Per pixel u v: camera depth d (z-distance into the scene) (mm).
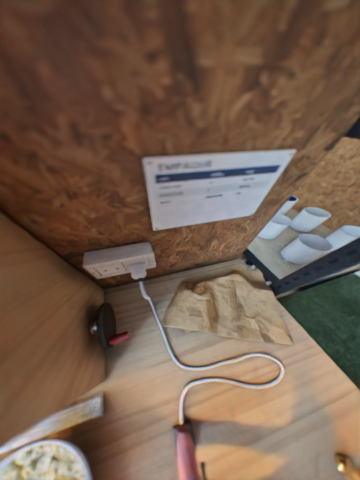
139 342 341
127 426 251
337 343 1003
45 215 195
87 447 235
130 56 107
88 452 232
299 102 162
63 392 181
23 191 164
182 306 363
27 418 133
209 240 370
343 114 187
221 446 237
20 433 125
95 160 157
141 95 126
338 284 1345
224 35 111
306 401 275
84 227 229
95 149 149
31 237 205
